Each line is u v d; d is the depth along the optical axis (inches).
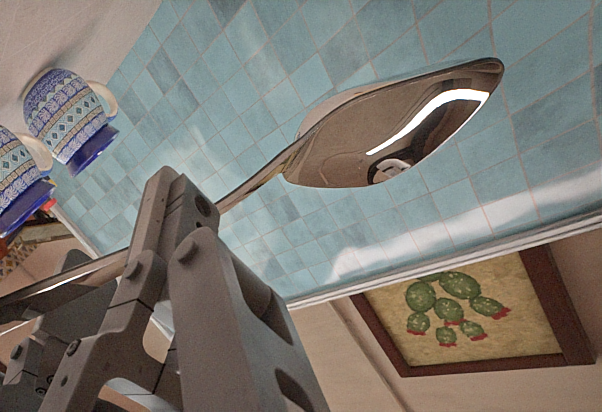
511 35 22.37
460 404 76.40
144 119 35.25
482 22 22.42
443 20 22.81
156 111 34.15
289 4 25.04
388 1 23.18
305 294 40.54
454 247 30.33
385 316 69.05
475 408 75.31
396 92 5.76
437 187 28.00
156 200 4.47
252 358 2.31
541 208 26.35
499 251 28.42
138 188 41.27
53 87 20.19
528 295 55.25
